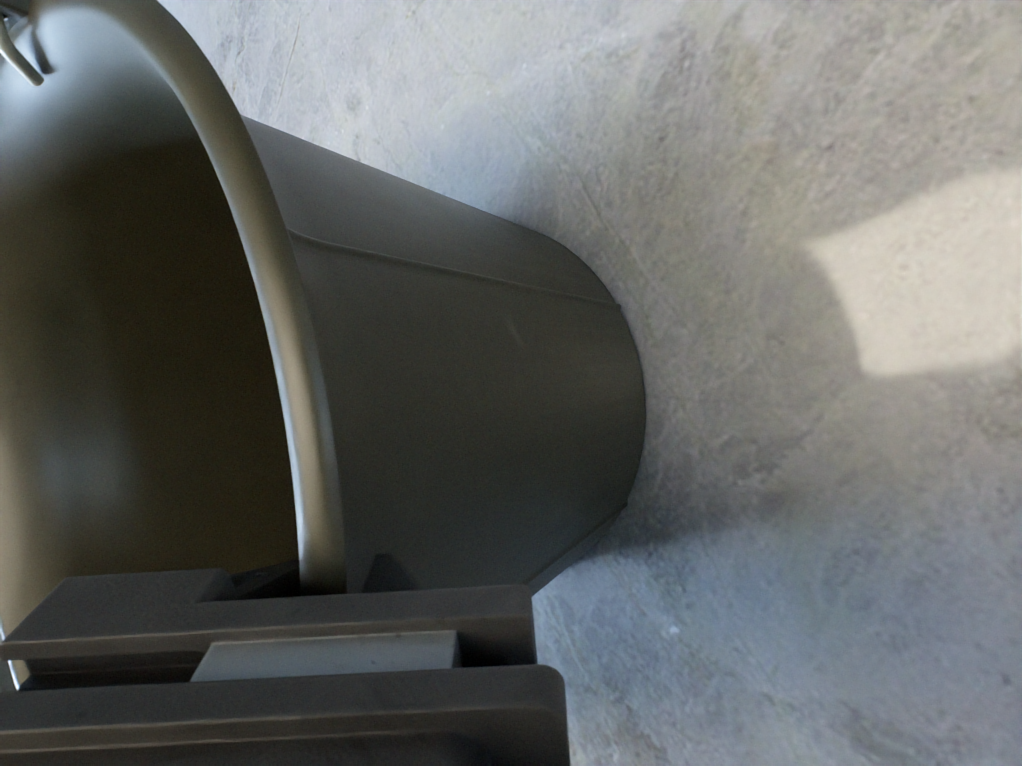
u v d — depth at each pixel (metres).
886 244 0.270
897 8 0.260
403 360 0.189
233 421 0.407
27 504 0.336
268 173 0.182
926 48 0.255
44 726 0.090
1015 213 0.242
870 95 0.269
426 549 0.194
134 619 0.108
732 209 0.309
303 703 0.089
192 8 0.622
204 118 0.147
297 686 0.092
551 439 0.256
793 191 0.291
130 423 0.368
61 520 0.341
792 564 0.306
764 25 0.293
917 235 0.262
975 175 0.249
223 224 0.343
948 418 0.261
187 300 0.368
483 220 0.292
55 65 0.230
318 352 0.135
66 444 0.348
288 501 0.416
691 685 0.345
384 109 0.460
